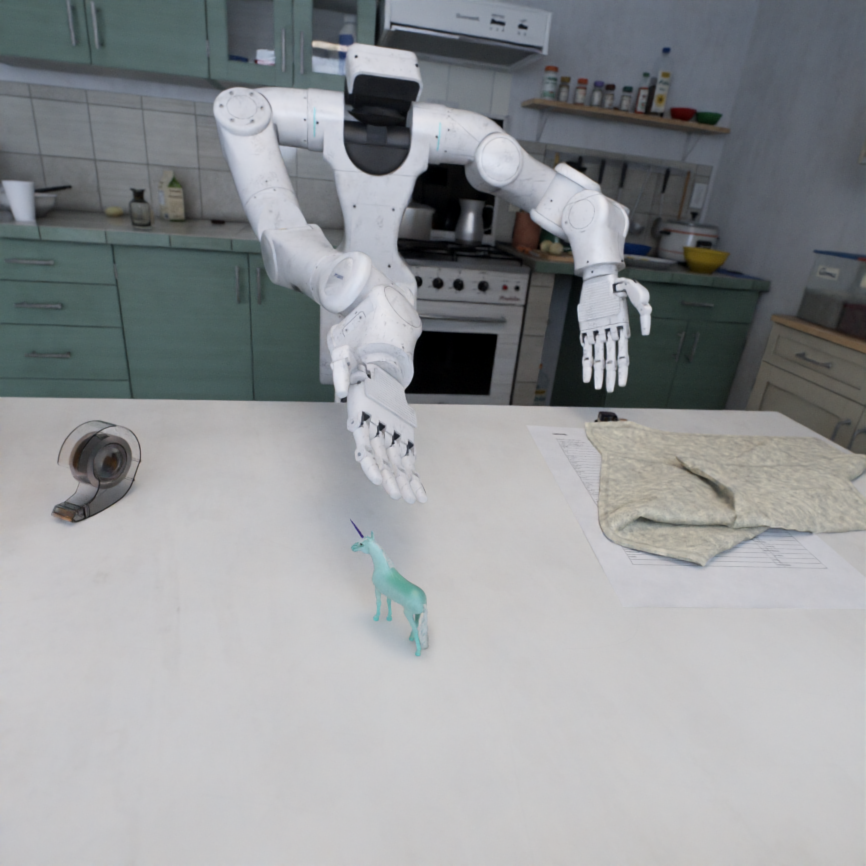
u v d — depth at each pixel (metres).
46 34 1.835
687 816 0.344
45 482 0.616
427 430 0.843
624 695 0.426
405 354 0.617
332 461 0.726
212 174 2.371
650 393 2.585
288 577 0.514
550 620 0.495
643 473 0.761
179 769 0.341
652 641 0.482
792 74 2.321
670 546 0.602
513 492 0.697
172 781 0.334
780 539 0.654
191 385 2.169
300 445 0.758
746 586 0.565
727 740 0.397
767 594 0.556
